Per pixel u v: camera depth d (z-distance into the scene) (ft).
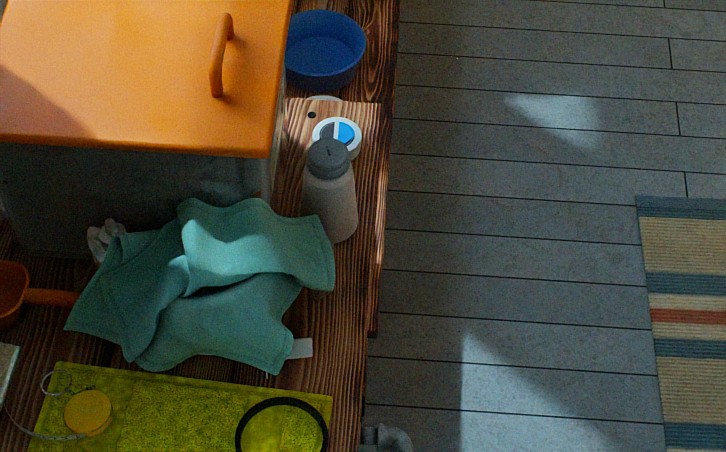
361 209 3.946
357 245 3.859
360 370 3.584
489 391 6.533
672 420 6.431
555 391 6.540
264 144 3.318
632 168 7.492
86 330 3.537
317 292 3.697
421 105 7.778
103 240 3.449
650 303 6.876
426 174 7.434
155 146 3.316
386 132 6.458
